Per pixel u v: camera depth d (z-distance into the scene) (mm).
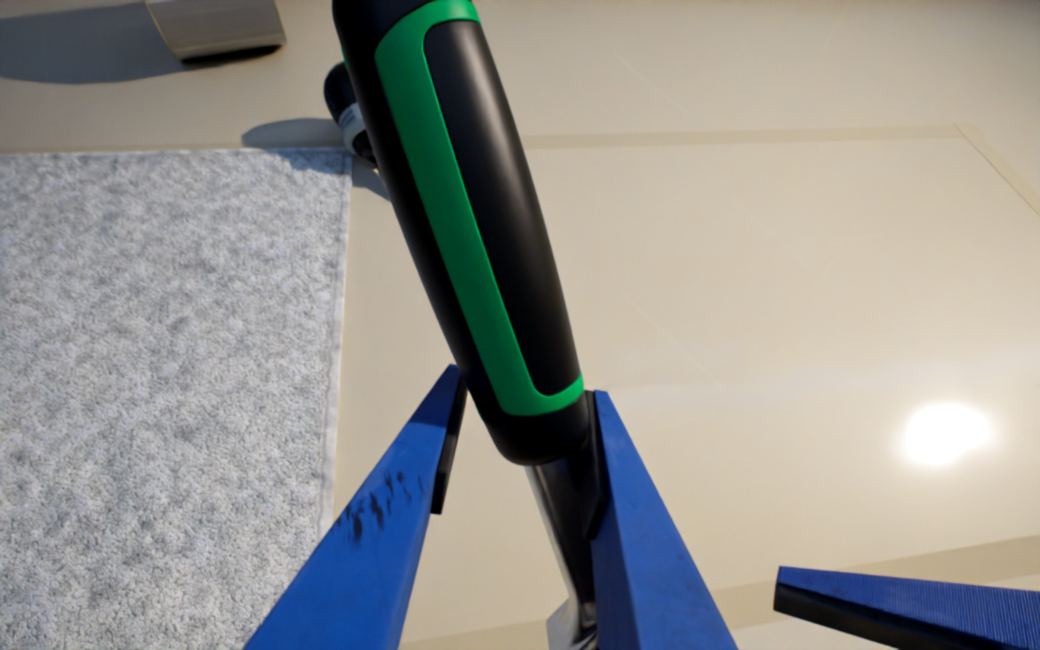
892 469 340
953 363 390
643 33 623
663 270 420
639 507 84
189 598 268
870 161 518
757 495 324
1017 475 344
